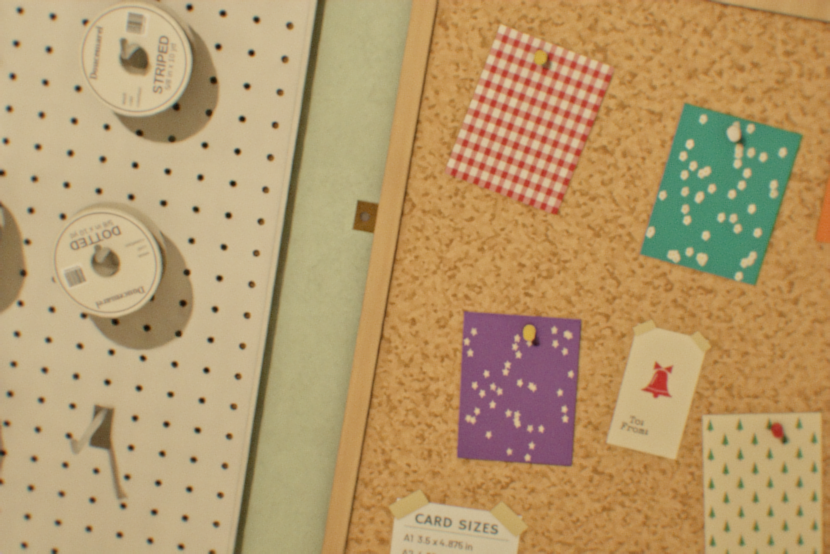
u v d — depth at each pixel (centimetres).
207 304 156.2
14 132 153.9
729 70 147.7
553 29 148.2
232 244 154.6
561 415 156.3
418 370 156.6
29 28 151.6
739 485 156.4
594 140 150.2
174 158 153.2
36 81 152.6
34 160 154.4
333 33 151.0
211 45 150.5
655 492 157.4
